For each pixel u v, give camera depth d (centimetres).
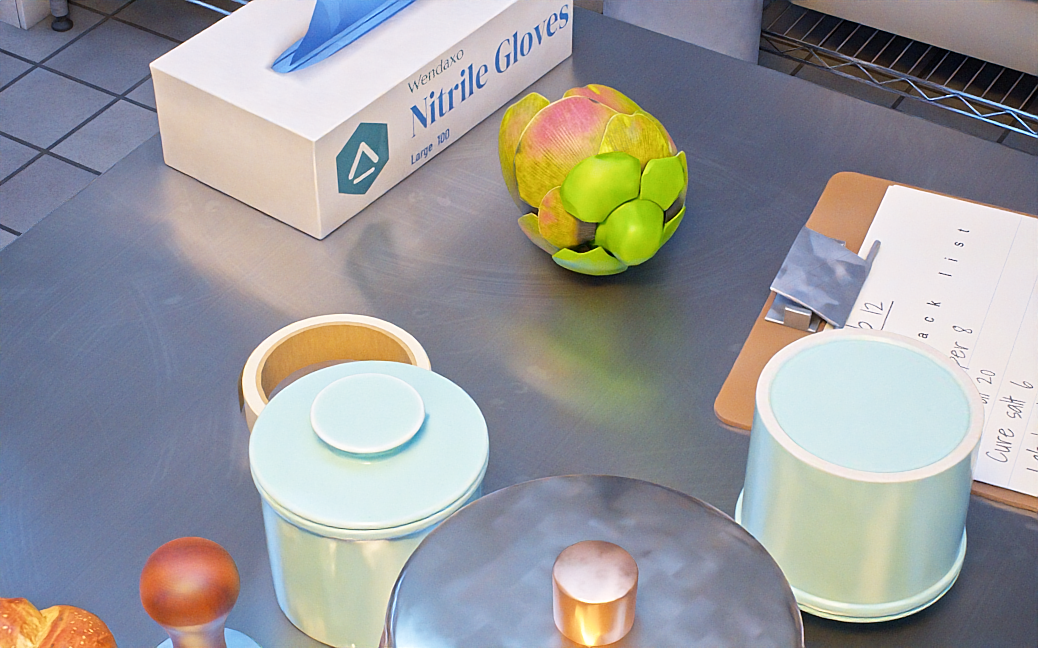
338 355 102.5
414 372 88.9
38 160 266.1
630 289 106.8
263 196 111.4
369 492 82.9
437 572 60.9
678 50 124.8
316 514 82.3
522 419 99.1
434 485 83.4
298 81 109.9
